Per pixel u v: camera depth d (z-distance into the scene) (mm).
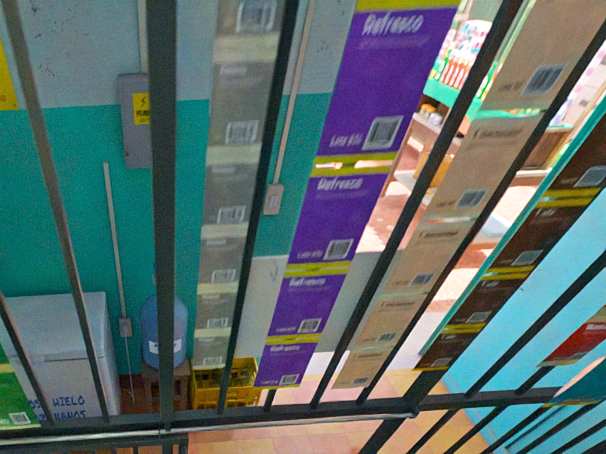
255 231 431
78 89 1343
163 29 292
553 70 294
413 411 711
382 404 719
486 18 6936
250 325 558
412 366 2706
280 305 463
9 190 1594
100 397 653
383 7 263
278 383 581
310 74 1347
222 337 498
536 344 1962
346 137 322
